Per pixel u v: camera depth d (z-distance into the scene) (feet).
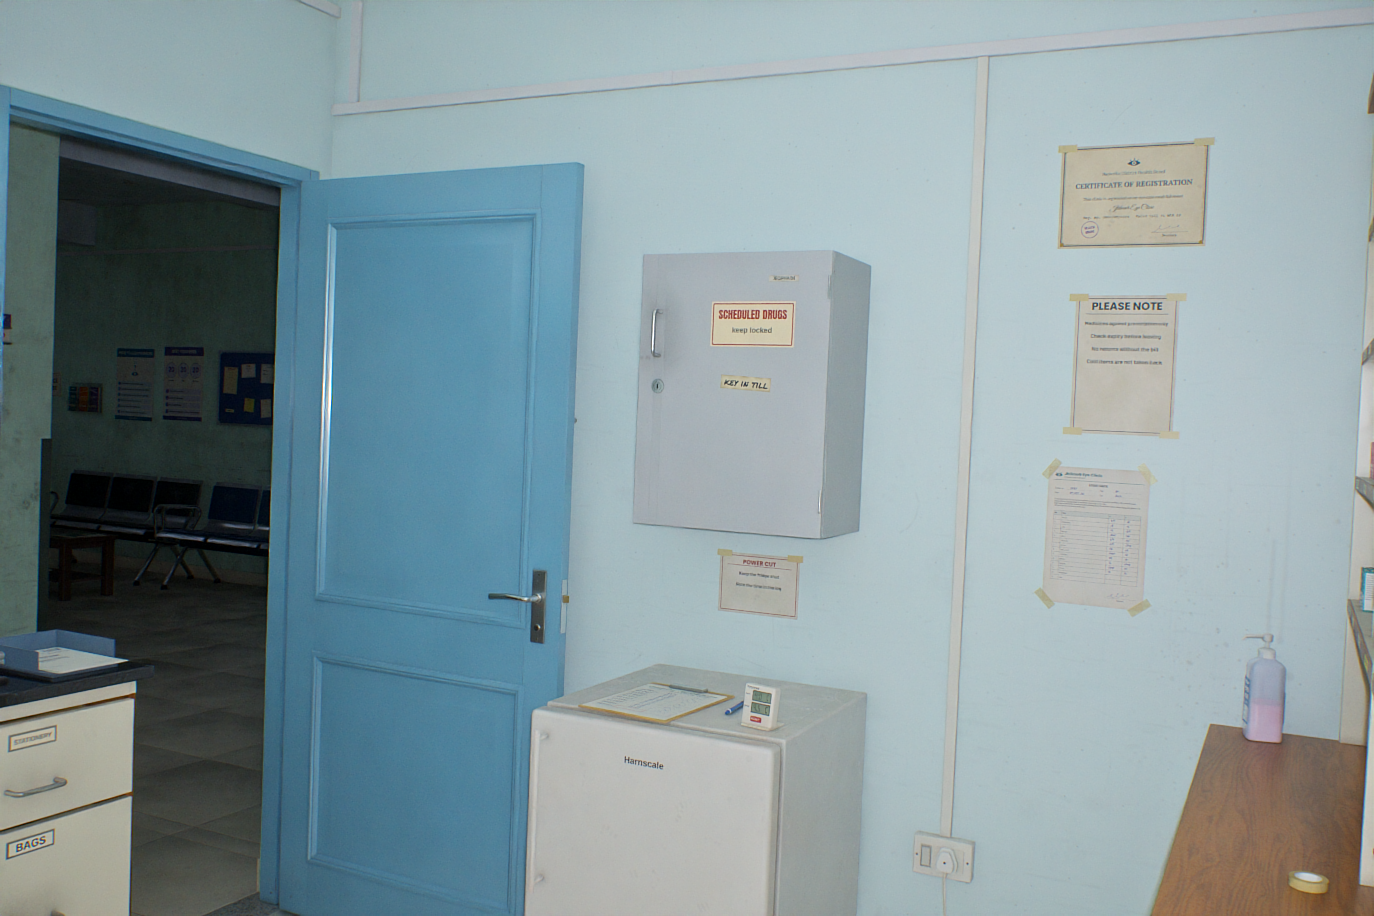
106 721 7.614
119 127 9.657
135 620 26.297
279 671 11.714
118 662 7.641
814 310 8.720
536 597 10.157
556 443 10.152
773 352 8.861
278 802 11.747
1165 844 8.541
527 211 10.242
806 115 9.668
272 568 11.742
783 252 8.820
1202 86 8.396
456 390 10.628
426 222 10.747
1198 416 8.427
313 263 11.356
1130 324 8.617
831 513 8.905
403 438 10.898
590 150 10.535
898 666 9.377
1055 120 8.830
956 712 9.142
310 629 11.406
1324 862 5.645
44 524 14.325
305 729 11.445
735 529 9.004
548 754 8.443
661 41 10.226
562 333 10.117
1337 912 5.044
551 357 10.168
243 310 32.092
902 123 9.328
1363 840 5.363
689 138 10.120
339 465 11.249
